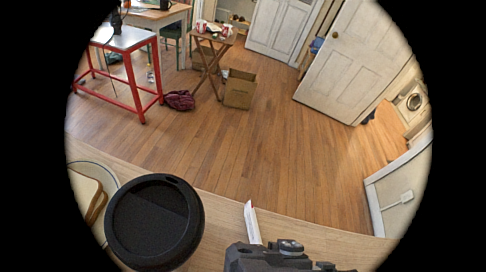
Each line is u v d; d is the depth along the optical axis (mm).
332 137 1964
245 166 1371
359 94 1891
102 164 263
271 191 1291
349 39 1544
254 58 2771
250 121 1739
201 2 2182
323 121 2128
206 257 242
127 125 1297
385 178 1397
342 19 1444
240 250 121
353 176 1645
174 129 1409
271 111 1951
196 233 141
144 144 1239
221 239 265
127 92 1522
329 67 1811
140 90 1587
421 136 2171
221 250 254
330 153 1769
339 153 1813
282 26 2559
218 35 1341
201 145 1383
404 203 1101
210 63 1855
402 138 2579
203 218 154
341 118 2196
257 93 2111
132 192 147
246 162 1399
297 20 2444
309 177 1482
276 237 291
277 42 2764
